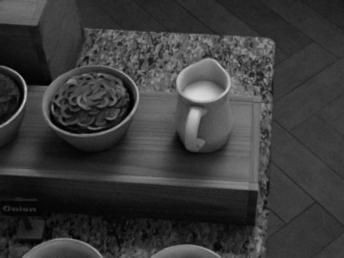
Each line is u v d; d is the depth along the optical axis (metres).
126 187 0.847
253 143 0.869
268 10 2.546
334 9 2.533
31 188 0.873
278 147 2.121
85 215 0.909
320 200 1.987
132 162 0.858
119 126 0.817
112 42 1.128
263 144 0.974
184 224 0.893
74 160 0.864
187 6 2.582
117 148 0.874
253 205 0.849
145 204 0.874
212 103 0.790
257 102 0.915
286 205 1.981
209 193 0.838
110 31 1.146
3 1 0.930
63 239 0.814
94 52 1.115
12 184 0.871
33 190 0.877
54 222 0.904
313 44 2.415
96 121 0.821
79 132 0.822
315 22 2.491
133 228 0.892
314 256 1.869
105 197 0.871
